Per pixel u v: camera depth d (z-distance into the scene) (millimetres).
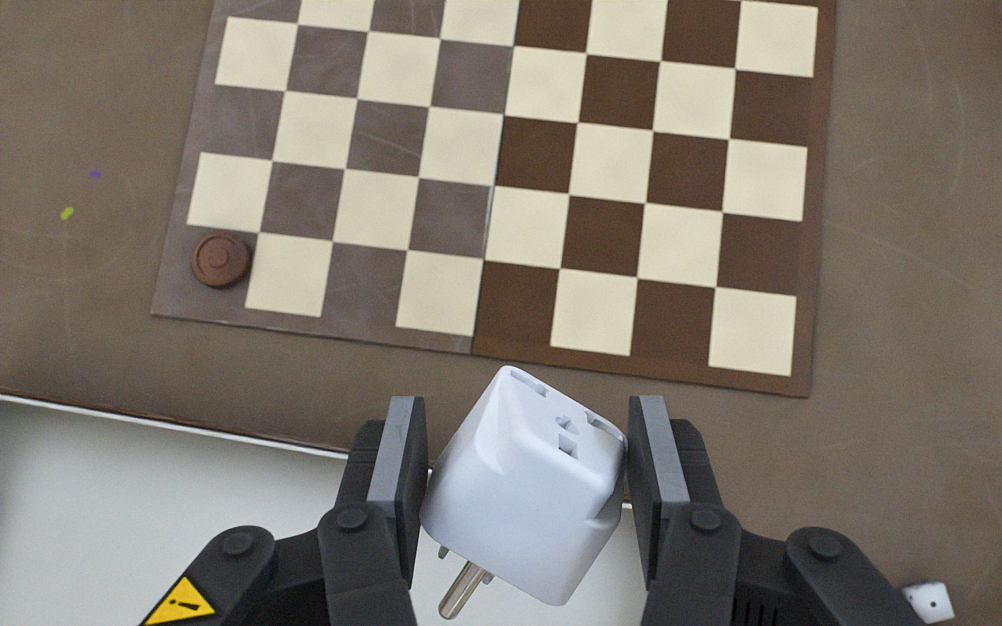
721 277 469
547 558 169
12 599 454
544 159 486
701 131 485
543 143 488
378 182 488
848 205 476
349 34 505
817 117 483
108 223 494
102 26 516
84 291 487
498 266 476
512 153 487
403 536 161
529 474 165
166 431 466
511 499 167
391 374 471
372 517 152
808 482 450
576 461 166
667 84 490
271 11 510
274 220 487
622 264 473
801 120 483
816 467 452
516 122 491
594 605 440
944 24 492
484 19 503
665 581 137
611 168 483
